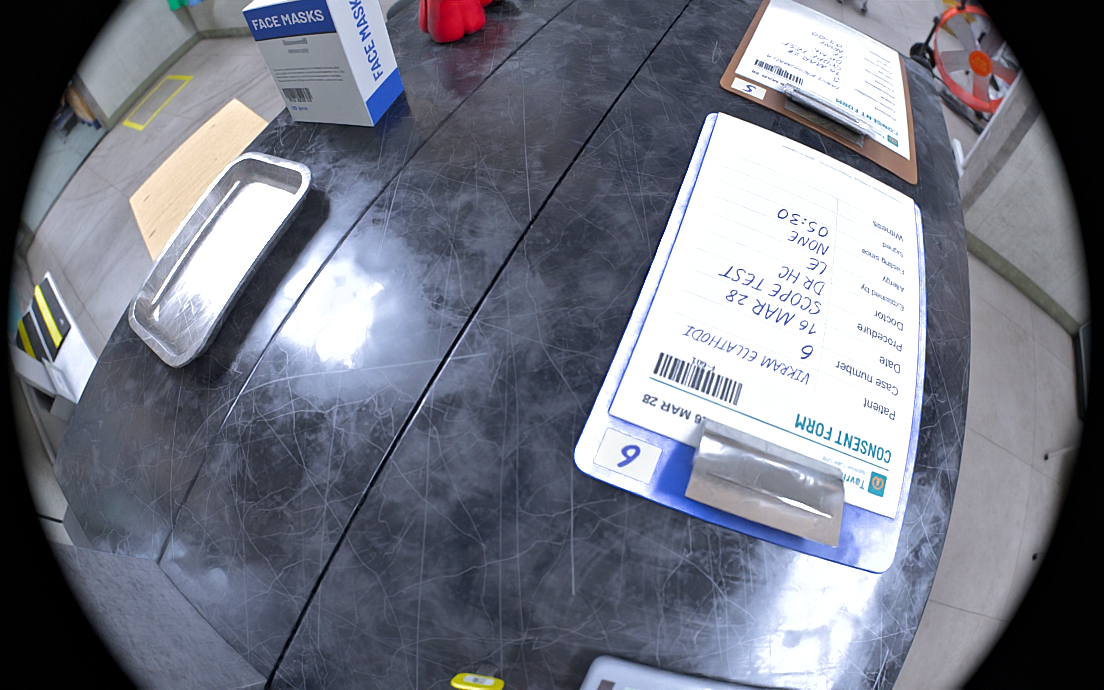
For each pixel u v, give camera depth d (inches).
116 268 62.63
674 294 12.29
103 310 58.80
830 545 8.55
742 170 14.13
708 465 9.76
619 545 9.93
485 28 18.60
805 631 8.63
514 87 16.38
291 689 8.27
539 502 10.42
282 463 10.83
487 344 12.08
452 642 9.05
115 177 75.58
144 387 11.82
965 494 41.72
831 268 12.51
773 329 11.77
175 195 36.55
